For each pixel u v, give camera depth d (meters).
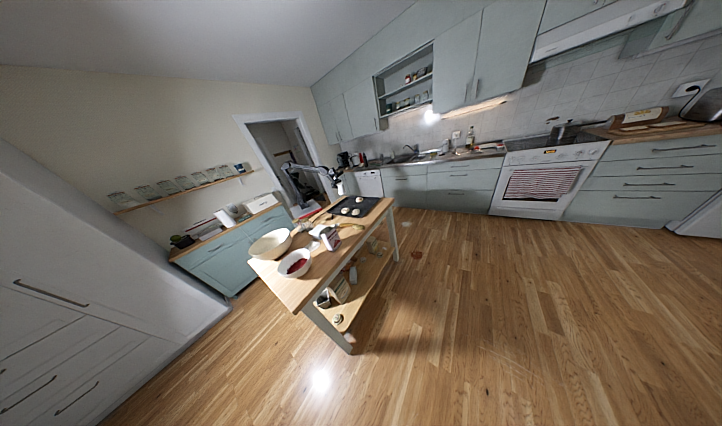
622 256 1.157
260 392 1.016
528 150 1.375
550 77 1.394
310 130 2.717
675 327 0.805
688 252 1.072
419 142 2.368
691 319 0.814
